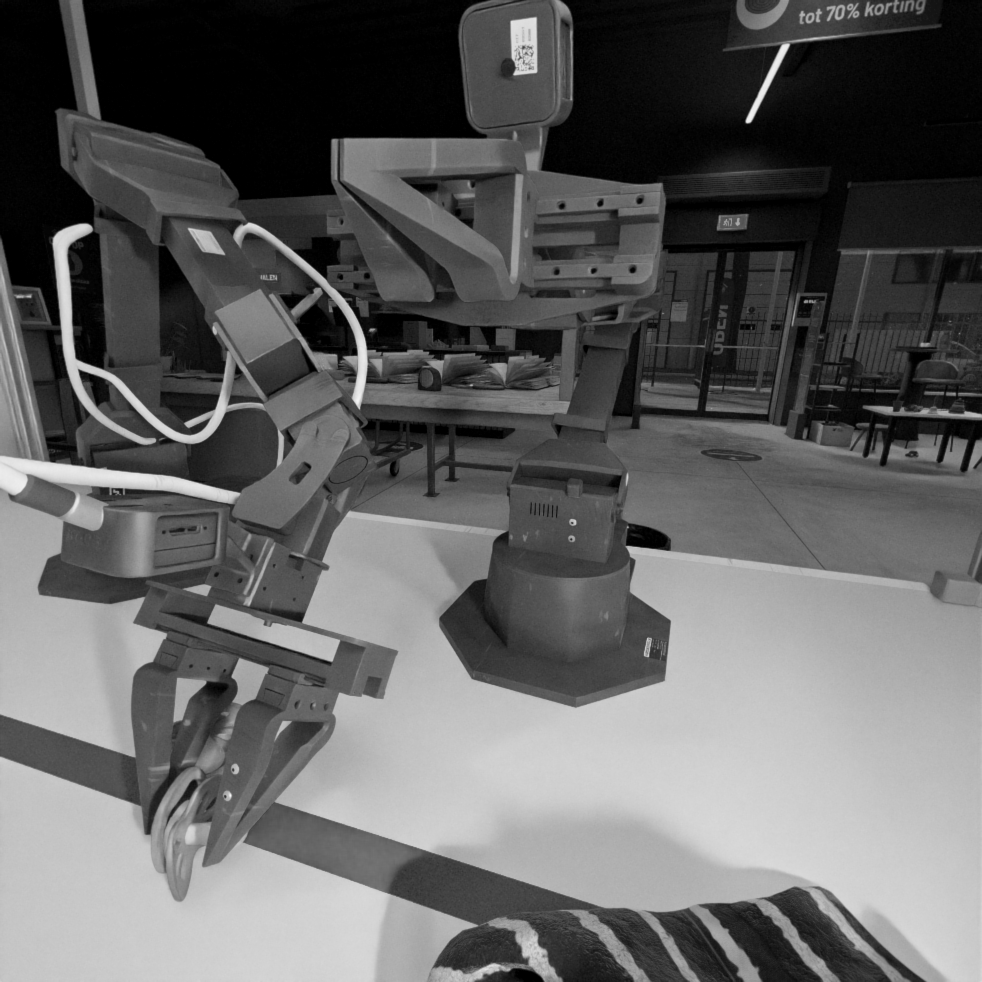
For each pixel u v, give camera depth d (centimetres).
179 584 54.0
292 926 23.5
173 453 58.9
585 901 24.9
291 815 29.0
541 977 19.8
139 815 28.8
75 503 18.1
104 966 21.9
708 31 610.8
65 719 35.7
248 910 24.2
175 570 20.1
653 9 575.0
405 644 45.4
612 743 34.8
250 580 24.9
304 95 677.9
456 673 41.7
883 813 30.0
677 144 648.4
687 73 626.8
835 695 40.1
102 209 44.1
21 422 87.4
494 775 32.0
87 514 18.4
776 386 701.8
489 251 17.5
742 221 628.9
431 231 15.7
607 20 592.4
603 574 41.2
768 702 39.1
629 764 33.1
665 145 652.2
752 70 609.1
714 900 25.1
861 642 47.4
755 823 29.2
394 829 28.3
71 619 48.1
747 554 263.5
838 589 57.7
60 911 23.9
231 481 74.8
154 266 48.3
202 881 25.4
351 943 22.9
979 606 54.3
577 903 24.8
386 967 22.1
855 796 31.1
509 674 40.2
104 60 706.2
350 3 575.8
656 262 20.3
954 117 571.8
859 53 579.4
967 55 556.1
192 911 24.1
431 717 36.7
